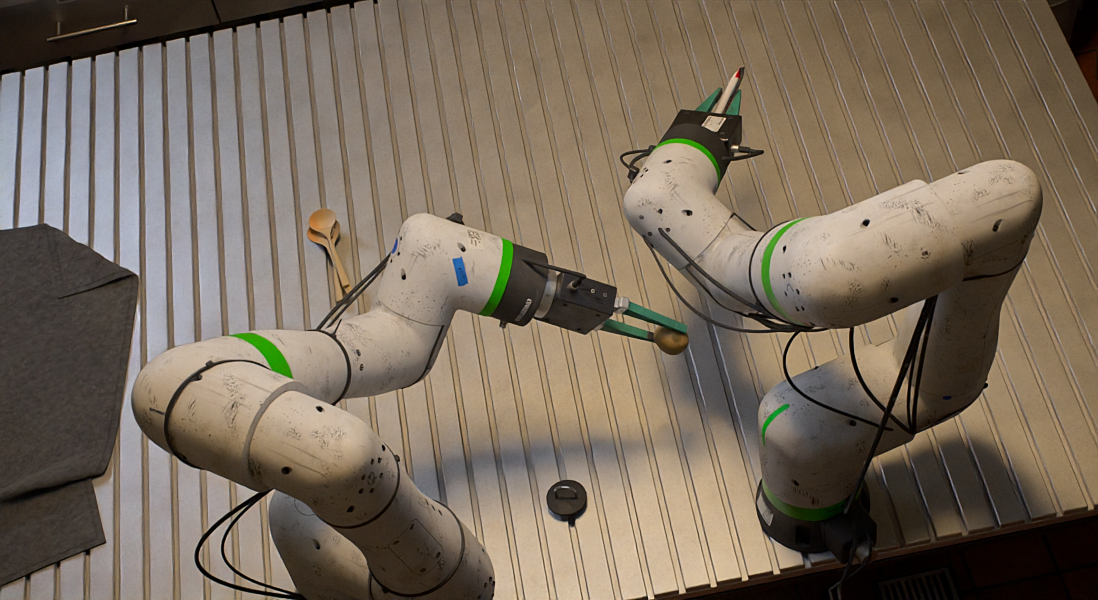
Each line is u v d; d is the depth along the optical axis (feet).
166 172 9.798
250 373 6.108
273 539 7.381
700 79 9.661
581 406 8.478
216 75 10.169
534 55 9.993
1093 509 7.792
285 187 9.557
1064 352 8.270
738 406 8.315
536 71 9.912
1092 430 8.037
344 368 6.892
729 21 9.902
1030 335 8.350
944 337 6.935
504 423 8.426
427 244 7.245
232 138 9.838
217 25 12.971
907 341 7.165
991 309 6.737
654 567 7.848
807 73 9.583
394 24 10.241
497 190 9.346
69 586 8.179
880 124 9.312
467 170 9.462
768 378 8.391
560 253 9.026
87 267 9.332
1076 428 8.008
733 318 8.634
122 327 9.082
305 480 5.921
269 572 8.134
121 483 8.498
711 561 7.836
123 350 8.987
